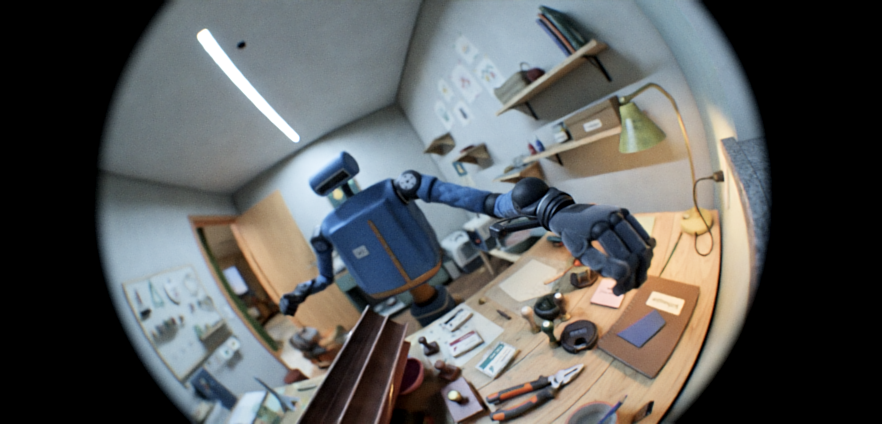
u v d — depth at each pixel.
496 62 0.946
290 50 0.817
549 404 0.154
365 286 0.738
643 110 0.433
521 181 0.315
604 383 0.128
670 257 0.218
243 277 4.065
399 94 2.351
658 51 0.228
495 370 0.284
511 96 0.850
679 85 0.228
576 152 0.865
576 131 0.651
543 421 0.125
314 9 0.622
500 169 1.552
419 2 0.943
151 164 0.398
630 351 0.140
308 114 1.648
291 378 0.947
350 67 1.369
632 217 0.135
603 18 0.326
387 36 1.207
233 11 0.275
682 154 0.339
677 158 0.368
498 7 0.652
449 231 2.638
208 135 0.837
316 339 1.294
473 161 1.773
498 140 1.375
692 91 0.174
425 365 0.393
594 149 0.756
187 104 0.474
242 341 0.820
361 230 0.693
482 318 0.488
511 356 0.302
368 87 1.834
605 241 0.132
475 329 0.457
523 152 1.226
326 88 1.454
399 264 0.691
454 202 0.647
